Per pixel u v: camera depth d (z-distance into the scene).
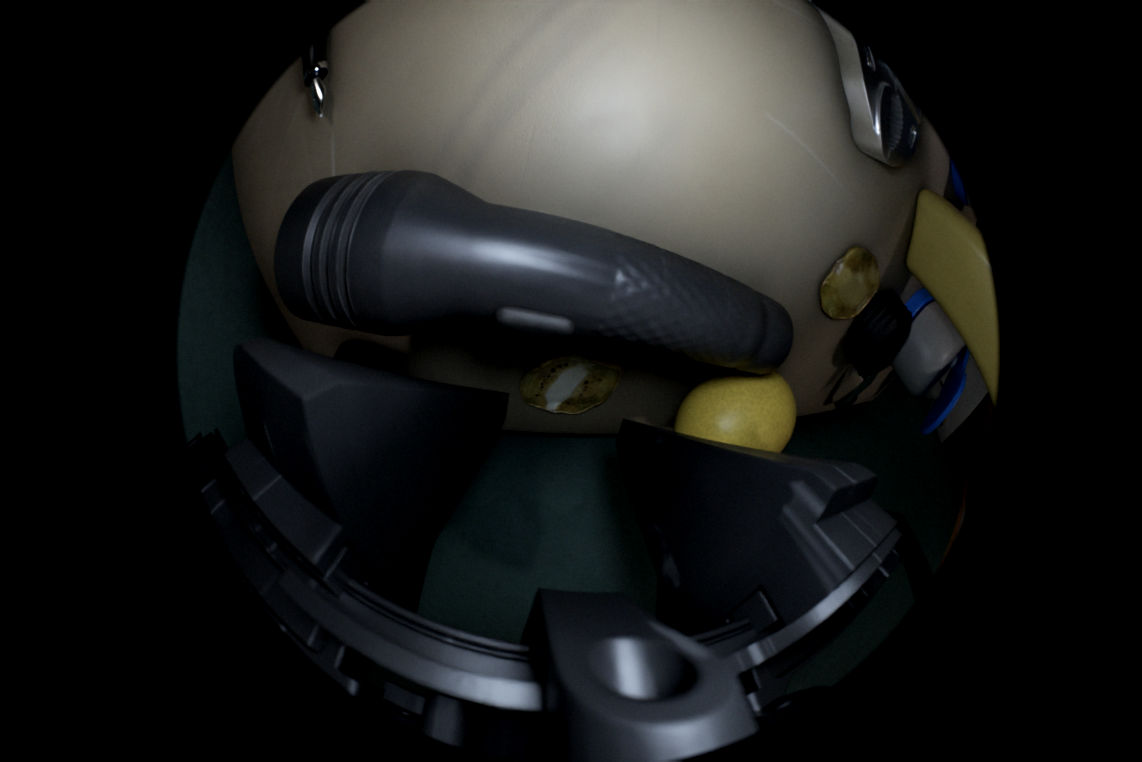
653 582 0.120
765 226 0.069
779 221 0.067
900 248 0.056
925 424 0.059
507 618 0.097
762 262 0.080
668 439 0.063
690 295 0.060
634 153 0.056
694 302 0.060
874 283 0.072
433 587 0.101
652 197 0.066
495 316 0.052
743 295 0.068
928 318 0.060
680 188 0.063
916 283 0.066
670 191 0.064
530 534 0.141
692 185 0.062
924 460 0.125
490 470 0.169
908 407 0.208
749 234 0.072
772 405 0.088
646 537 0.059
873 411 0.209
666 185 0.063
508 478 0.167
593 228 0.056
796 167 0.050
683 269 0.061
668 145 0.054
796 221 0.065
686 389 0.138
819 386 0.149
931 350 0.057
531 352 0.114
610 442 0.192
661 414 0.157
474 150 0.053
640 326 0.061
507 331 0.055
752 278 0.085
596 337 0.064
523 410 0.150
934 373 0.054
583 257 0.052
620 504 0.160
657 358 0.118
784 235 0.070
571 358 0.114
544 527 0.146
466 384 0.131
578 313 0.056
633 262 0.056
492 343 0.109
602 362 0.113
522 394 0.136
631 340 0.065
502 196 0.065
